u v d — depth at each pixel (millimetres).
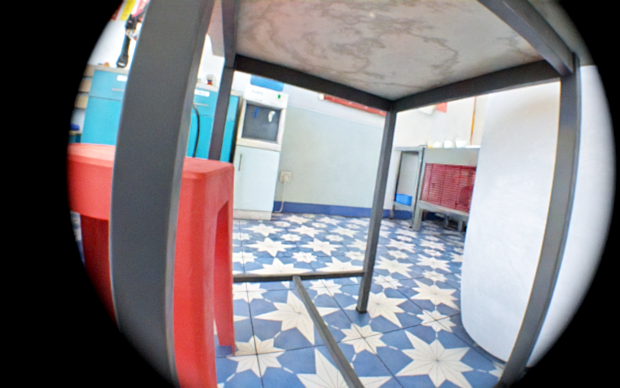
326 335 440
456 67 478
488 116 749
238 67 571
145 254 109
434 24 351
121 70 1209
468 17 317
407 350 616
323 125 2219
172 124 111
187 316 224
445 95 570
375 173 2499
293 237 1477
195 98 1407
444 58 451
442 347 638
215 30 460
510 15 239
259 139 1720
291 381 466
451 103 2902
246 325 625
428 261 1390
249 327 619
